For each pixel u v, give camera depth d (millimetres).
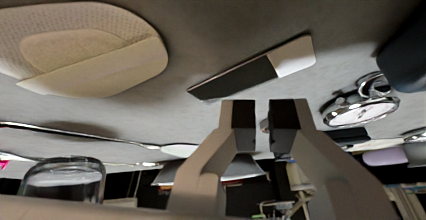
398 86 83
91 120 137
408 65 76
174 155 270
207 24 70
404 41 76
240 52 86
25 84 87
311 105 149
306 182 2785
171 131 175
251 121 65
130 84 97
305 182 2780
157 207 3775
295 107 67
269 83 113
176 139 200
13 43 68
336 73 109
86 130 154
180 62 88
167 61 83
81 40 68
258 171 279
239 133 66
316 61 97
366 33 82
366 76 116
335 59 97
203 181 51
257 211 3738
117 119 140
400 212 3007
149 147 211
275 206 2396
